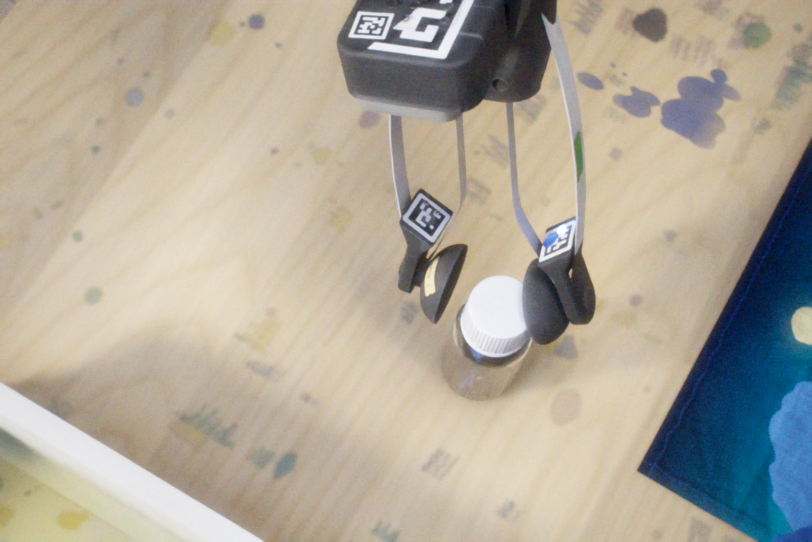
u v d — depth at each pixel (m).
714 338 0.820
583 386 0.807
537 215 0.837
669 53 0.876
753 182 0.853
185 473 0.776
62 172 0.824
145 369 0.792
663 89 0.868
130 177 0.826
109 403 0.784
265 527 0.770
